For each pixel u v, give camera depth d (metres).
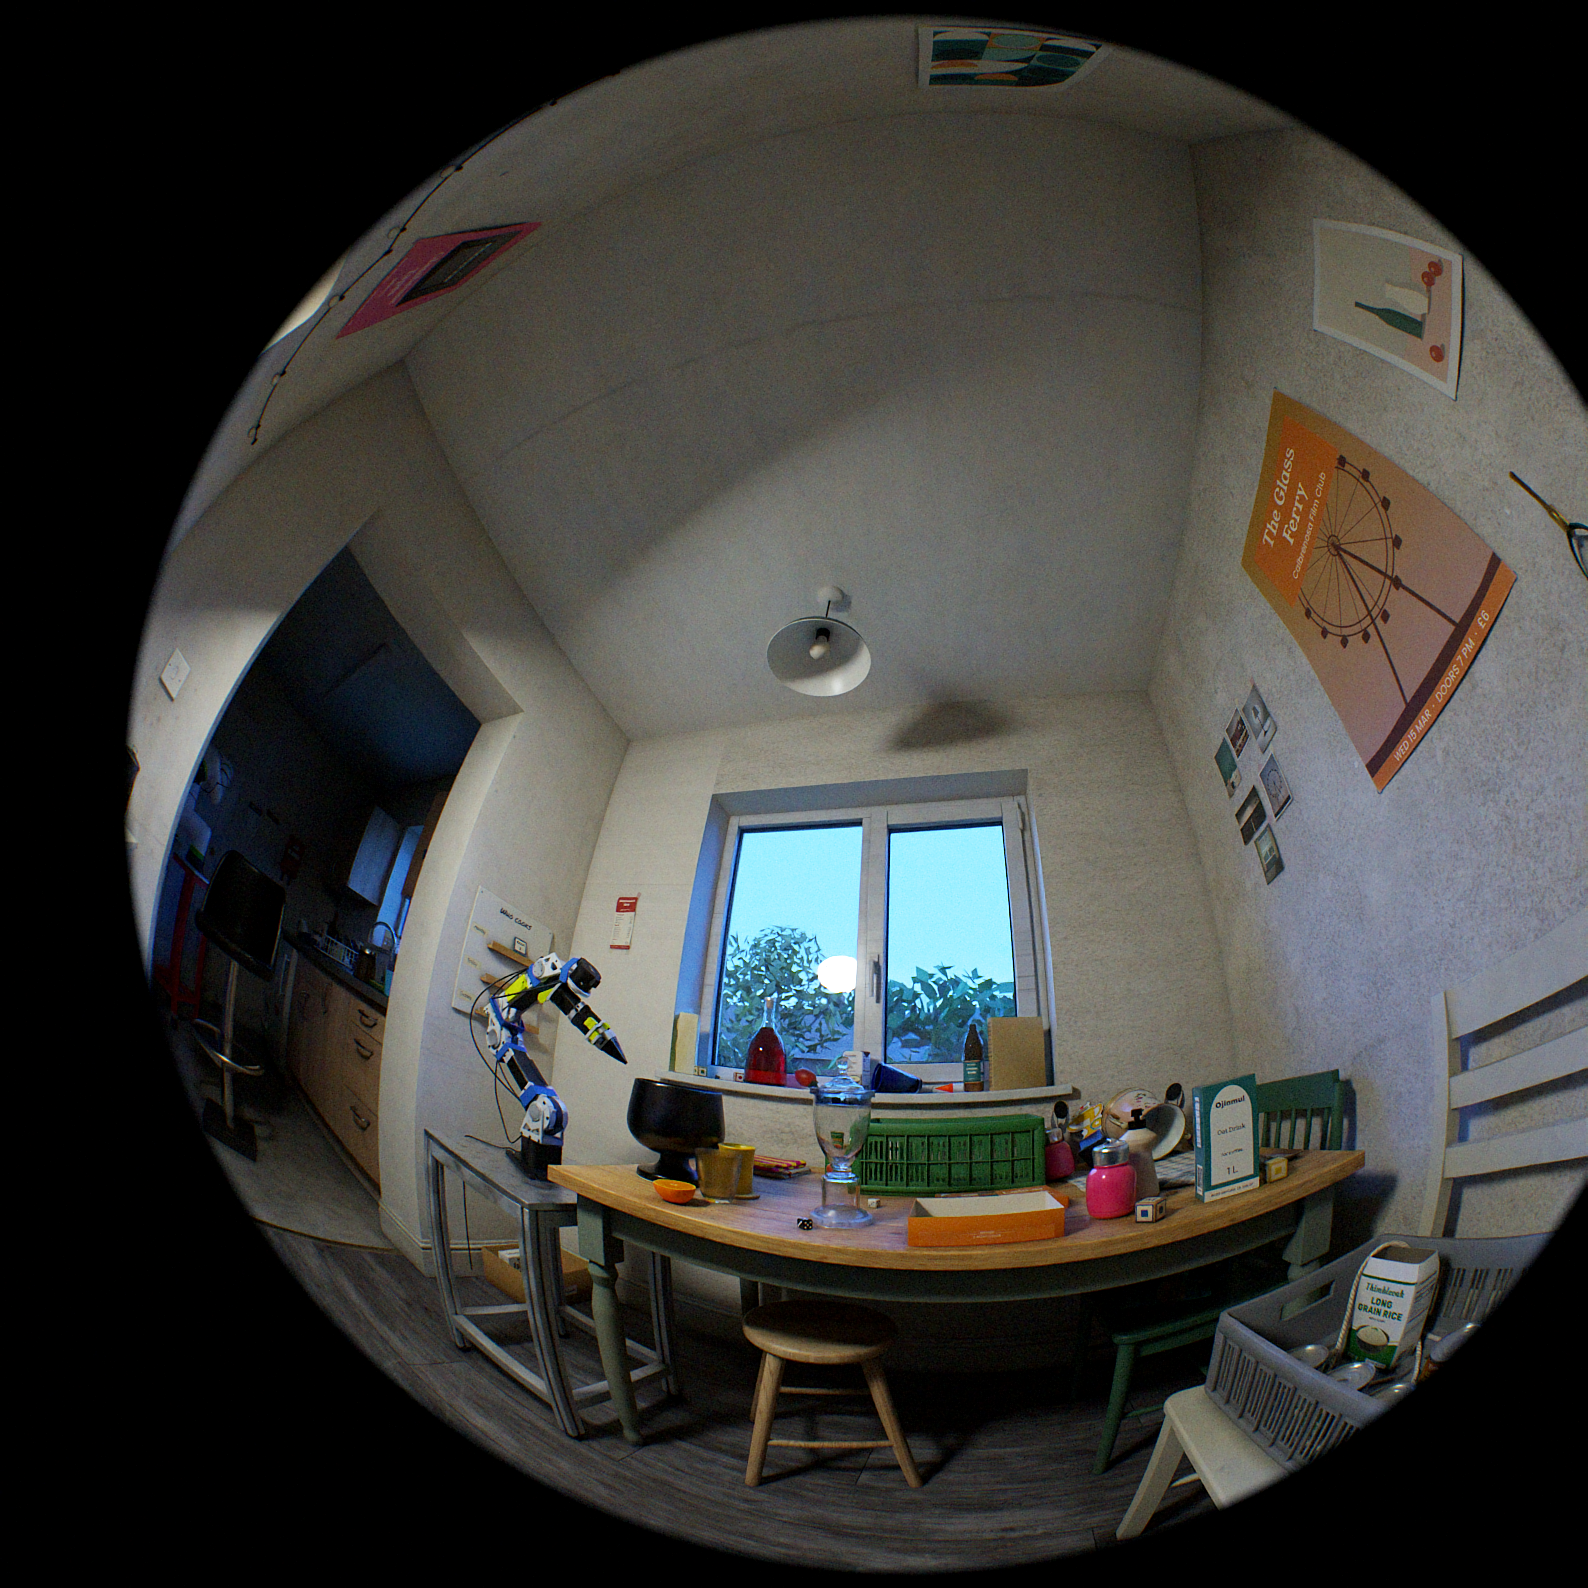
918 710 2.043
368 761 2.252
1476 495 0.249
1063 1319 0.805
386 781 2.477
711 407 1.028
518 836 1.461
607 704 2.009
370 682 1.651
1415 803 0.538
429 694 1.815
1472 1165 0.181
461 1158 0.505
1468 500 0.270
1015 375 0.979
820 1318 0.590
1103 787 1.736
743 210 0.528
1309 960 0.862
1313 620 0.778
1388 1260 0.159
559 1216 0.509
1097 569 1.496
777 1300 0.923
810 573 1.538
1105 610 1.634
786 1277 0.490
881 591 1.606
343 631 1.315
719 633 1.730
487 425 0.865
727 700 2.027
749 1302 0.843
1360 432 0.441
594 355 0.803
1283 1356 0.124
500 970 1.258
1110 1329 0.455
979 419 1.099
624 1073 1.381
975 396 1.041
